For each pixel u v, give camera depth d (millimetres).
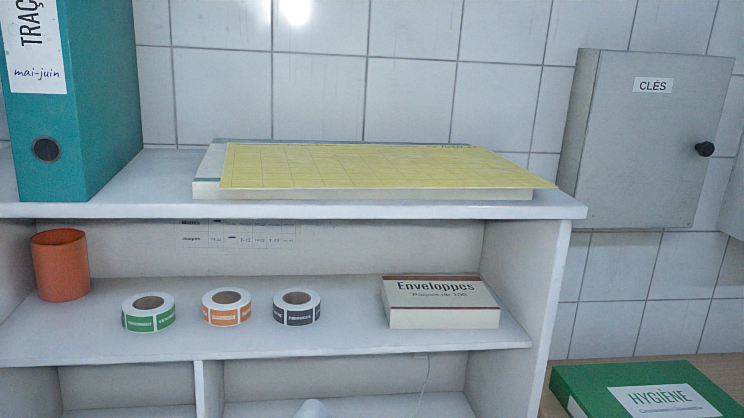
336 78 901
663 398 966
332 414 1045
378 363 1084
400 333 824
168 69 858
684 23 960
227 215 648
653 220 989
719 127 1036
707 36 974
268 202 659
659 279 1129
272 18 857
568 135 975
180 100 876
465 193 710
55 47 565
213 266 966
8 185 665
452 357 1105
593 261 1091
